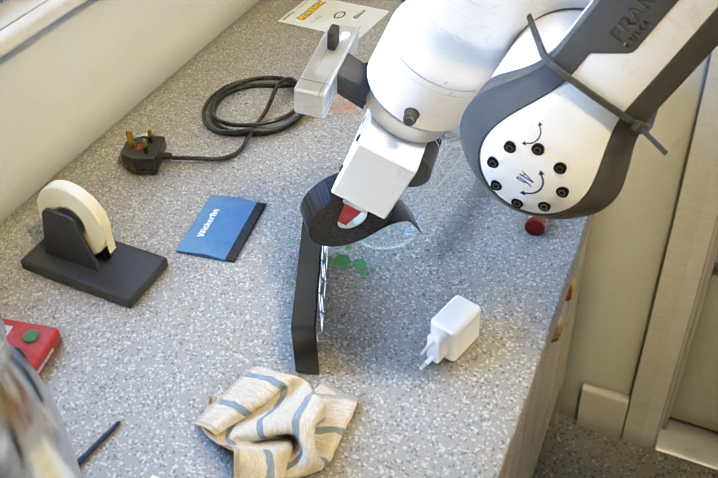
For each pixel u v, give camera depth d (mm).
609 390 1645
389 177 635
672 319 1466
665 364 1529
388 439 691
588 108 441
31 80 978
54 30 996
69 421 732
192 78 1220
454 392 725
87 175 1040
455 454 674
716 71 1197
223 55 1271
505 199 492
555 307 797
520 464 1219
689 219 1345
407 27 578
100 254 893
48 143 1026
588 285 1532
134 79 1158
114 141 1099
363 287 841
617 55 422
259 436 681
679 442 1660
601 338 1584
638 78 423
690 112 1263
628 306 1513
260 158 1040
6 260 918
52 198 852
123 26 1112
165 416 729
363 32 1295
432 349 739
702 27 398
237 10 1369
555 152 456
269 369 748
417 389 731
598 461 1648
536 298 808
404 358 761
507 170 475
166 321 823
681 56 409
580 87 435
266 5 1405
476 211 923
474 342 769
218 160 1032
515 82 464
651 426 1629
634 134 442
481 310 801
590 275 1517
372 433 697
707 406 1646
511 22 533
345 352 773
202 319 822
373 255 878
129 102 1158
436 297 821
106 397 751
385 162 626
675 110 1273
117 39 1106
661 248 1415
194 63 1258
